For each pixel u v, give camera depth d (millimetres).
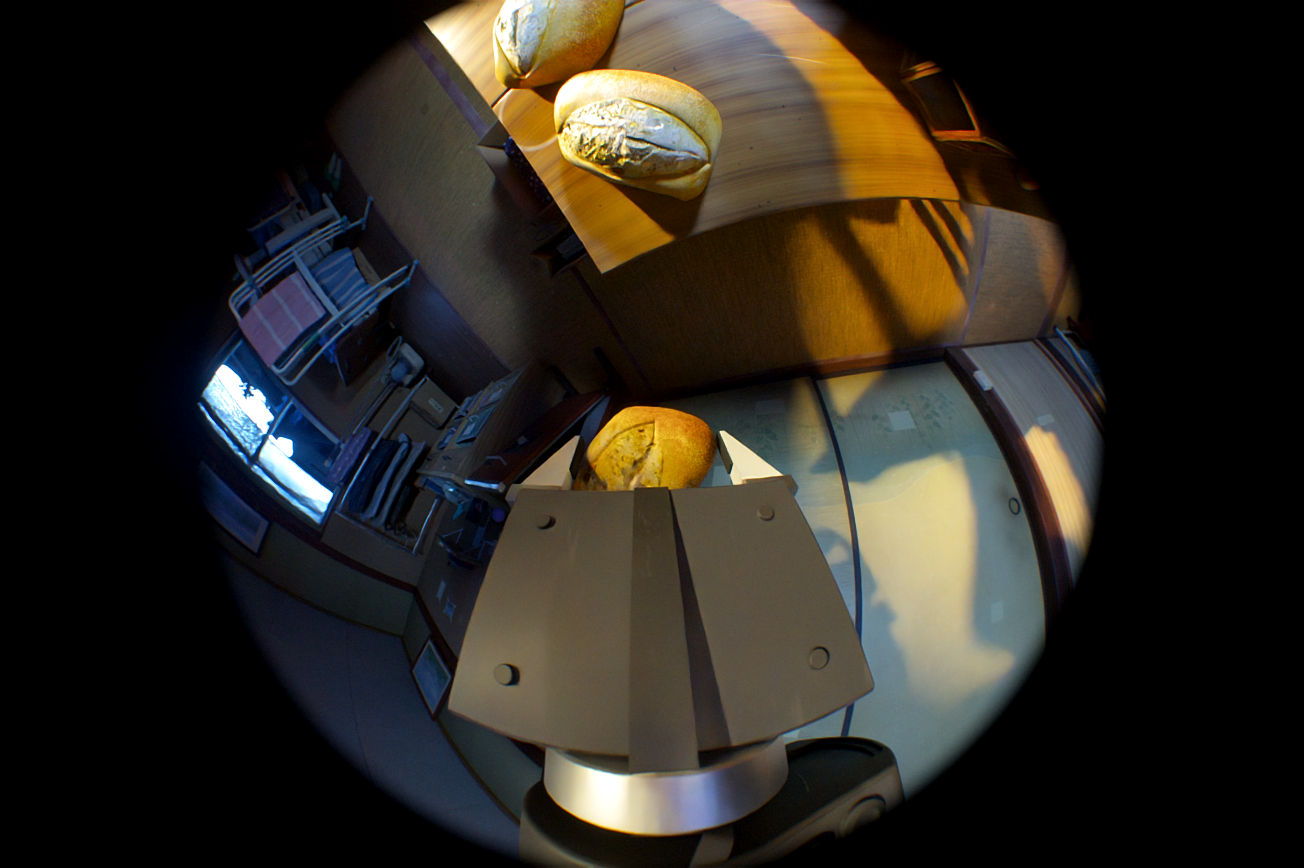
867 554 473
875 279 551
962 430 433
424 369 1562
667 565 61
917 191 55
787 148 79
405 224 573
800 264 628
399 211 506
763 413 953
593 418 1124
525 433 983
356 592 725
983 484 298
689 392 1250
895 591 355
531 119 77
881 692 186
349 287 589
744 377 1096
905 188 59
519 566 62
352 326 684
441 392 1599
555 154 104
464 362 1394
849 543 504
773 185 104
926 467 484
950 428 474
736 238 625
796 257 614
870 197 81
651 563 62
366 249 619
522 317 1041
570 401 1191
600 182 125
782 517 76
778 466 782
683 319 927
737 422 990
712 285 785
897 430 620
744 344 955
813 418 820
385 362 1349
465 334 1176
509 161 387
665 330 987
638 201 135
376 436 1254
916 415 594
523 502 84
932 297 469
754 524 75
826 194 95
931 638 194
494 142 310
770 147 82
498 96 53
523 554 65
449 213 584
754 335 908
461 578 1093
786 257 626
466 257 773
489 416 1050
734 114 69
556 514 81
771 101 54
